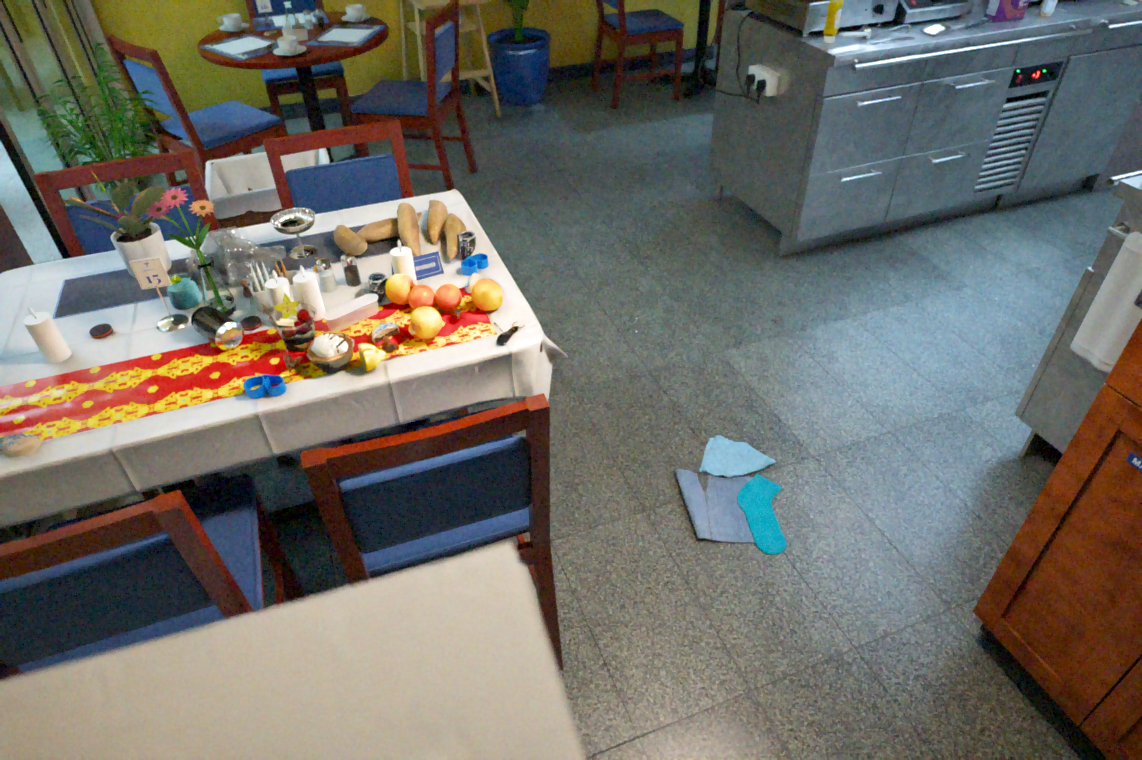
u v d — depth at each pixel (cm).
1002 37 289.9
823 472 230.6
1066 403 213.1
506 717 44.7
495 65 475.0
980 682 177.0
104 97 242.3
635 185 392.9
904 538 210.3
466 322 166.7
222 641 49.1
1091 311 193.3
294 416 147.5
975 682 177.0
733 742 167.1
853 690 176.0
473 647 48.4
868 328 289.1
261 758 43.1
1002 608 170.7
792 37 287.3
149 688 46.6
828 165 299.1
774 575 201.5
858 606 193.6
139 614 124.3
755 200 339.4
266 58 329.1
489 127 461.4
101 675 47.3
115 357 159.5
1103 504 140.7
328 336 151.4
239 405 146.3
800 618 191.2
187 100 451.9
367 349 150.9
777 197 322.5
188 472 146.4
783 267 325.6
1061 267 321.2
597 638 187.8
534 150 431.9
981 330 286.7
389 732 44.2
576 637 188.2
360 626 49.7
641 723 170.9
